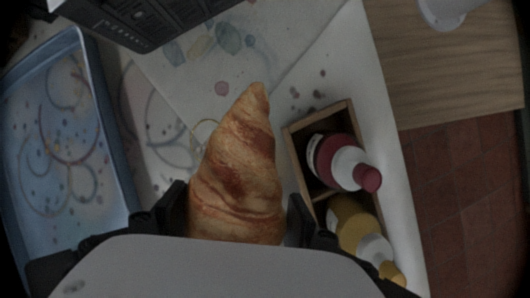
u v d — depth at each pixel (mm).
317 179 359
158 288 58
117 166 325
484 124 1189
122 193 322
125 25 251
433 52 453
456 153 1201
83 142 351
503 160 1210
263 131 134
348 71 352
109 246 73
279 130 358
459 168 1210
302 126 308
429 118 464
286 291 64
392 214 372
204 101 351
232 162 129
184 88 349
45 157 352
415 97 460
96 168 355
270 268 74
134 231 96
